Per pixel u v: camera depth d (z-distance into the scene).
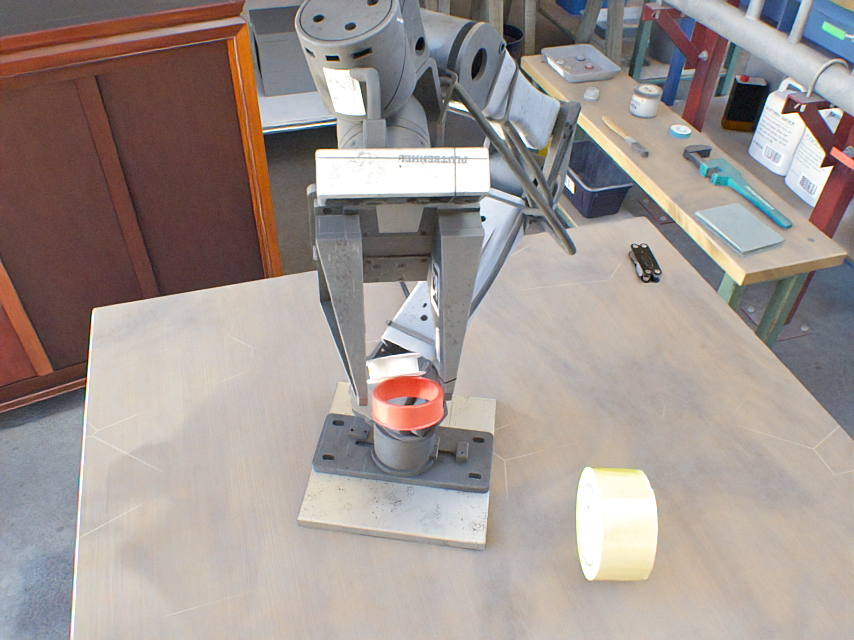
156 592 0.640
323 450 0.737
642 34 2.833
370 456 0.733
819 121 1.629
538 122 0.631
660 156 1.730
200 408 0.808
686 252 2.371
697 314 0.950
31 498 1.593
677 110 2.753
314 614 0.629
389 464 0.713
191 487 0.727
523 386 0.845
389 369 0.403
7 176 1.365
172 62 1.382
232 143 1.552
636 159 1.716
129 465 0.745
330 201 0.355
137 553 0.669
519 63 3.579
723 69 3.089
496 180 0.712
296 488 0.729
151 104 1.414
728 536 0.695
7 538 1.514
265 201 1.660
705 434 0.794
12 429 1.742
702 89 2.210
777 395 0.841
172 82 1.406
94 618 0.619
